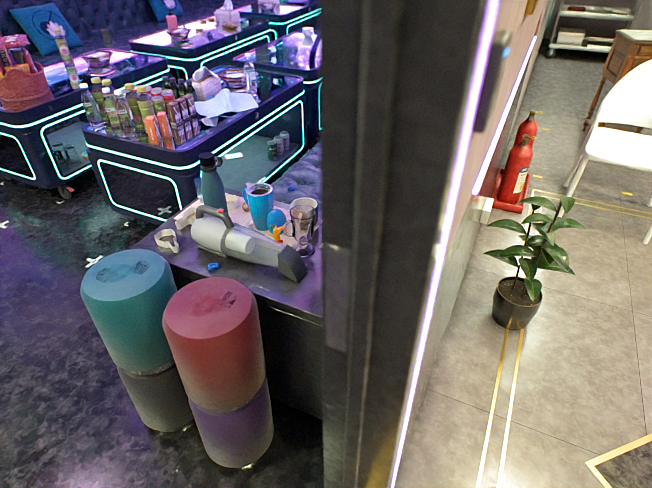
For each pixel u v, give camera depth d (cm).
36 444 150.6
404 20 36.6
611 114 243.6
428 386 168.0
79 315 198.2
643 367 174.4
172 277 125.0
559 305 201.6
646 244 237.3
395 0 34.9
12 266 225.5
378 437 76.9
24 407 161.8
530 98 417.1
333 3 38.3
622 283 213.0
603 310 198.9
